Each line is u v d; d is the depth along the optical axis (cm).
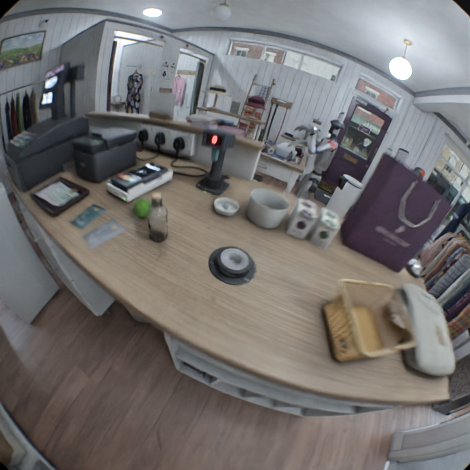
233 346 24.8
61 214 33.7
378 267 48.5
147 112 257.1
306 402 48.1
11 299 51.6
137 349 89.8
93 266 27.6
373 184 43.9
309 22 129.7
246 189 62.3
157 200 30.5
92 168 41.9
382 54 122.2
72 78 31.6
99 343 83.6
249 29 205.9
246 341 25.7
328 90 242.6
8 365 38.9
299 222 45.7
